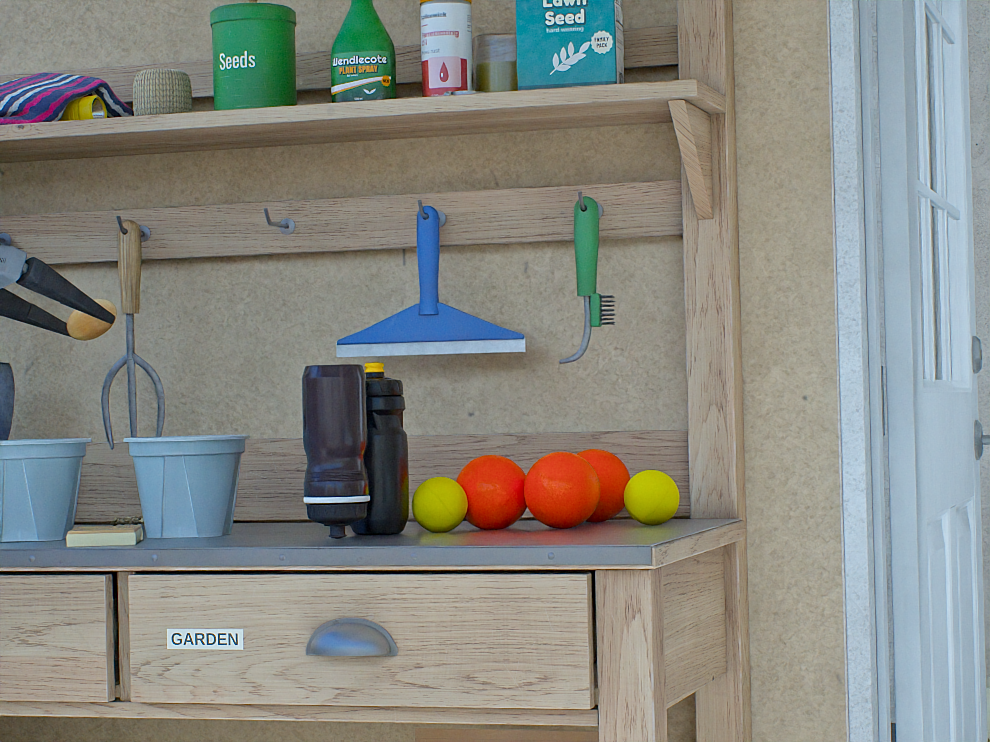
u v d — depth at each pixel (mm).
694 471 2842
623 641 2379
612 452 2909
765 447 2884
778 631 2877
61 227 3138
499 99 2737
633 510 2694
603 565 2365
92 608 2539
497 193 2956
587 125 2926
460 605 2414
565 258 2962
